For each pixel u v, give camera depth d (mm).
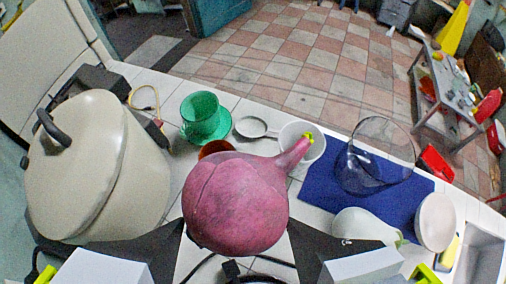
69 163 180
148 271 62
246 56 1812
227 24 2168
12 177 259
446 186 342
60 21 418
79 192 176
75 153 187
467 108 862
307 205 365
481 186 964
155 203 307
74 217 169
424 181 355
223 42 1965
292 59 1755
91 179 187
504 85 843
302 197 370
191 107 430
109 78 478
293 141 381
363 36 1959
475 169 1055
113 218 215
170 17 2461
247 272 312
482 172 1021
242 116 477
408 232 308
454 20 1059
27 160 183
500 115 1068
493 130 1069
